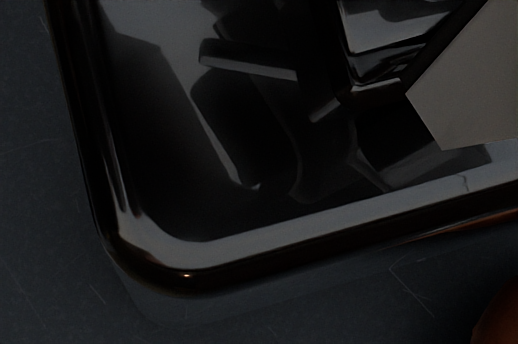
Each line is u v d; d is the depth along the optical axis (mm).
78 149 135
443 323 300
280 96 137
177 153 133
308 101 137
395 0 118
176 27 136
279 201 134
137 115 133
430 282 302
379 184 137
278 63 138
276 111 136
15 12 295
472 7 107
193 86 135
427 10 118
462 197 140
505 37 103
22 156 288
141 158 132
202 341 287
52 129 291
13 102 290
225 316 264
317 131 137
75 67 134
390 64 128
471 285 304
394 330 297
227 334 289
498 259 307
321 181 136
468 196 140
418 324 299
